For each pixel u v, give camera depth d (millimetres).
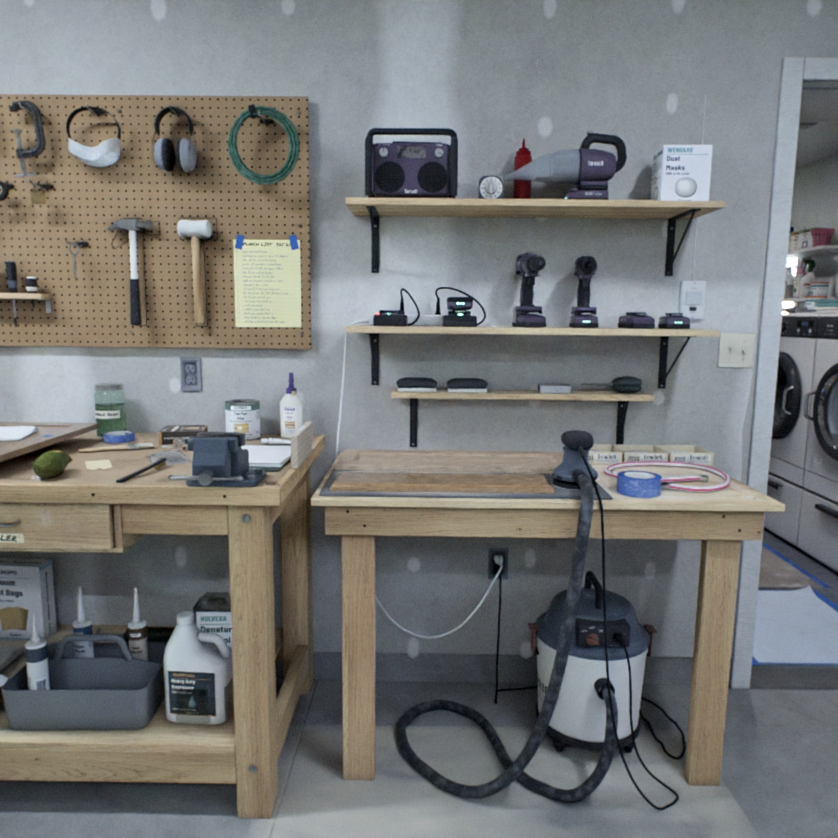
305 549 2327
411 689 2454
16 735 1817
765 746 2147
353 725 1943
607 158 2051
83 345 2308
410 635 2476
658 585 2439
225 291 2277
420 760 2011
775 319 2282
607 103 2202
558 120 2211
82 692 1815
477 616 2463
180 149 2130
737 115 2204
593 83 2194
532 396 2224
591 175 2061
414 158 2022
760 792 1938
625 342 2314
